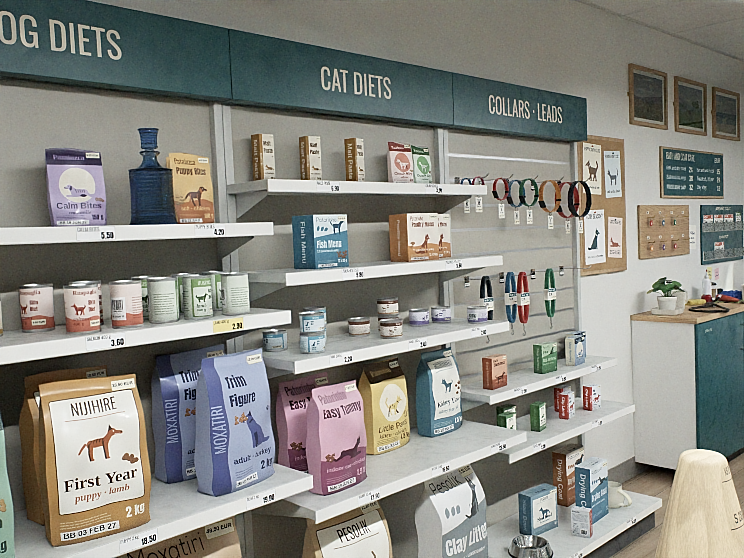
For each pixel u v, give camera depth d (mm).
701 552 881
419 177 2635
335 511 2024
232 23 2229
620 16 3907
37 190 1814
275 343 2181
